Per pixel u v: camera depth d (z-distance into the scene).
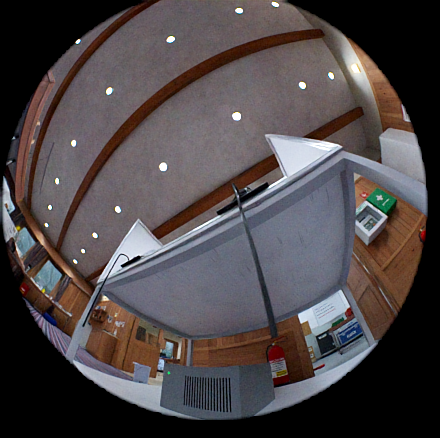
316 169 0.352
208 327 0.853
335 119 1.813
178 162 2.328
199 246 0.425
